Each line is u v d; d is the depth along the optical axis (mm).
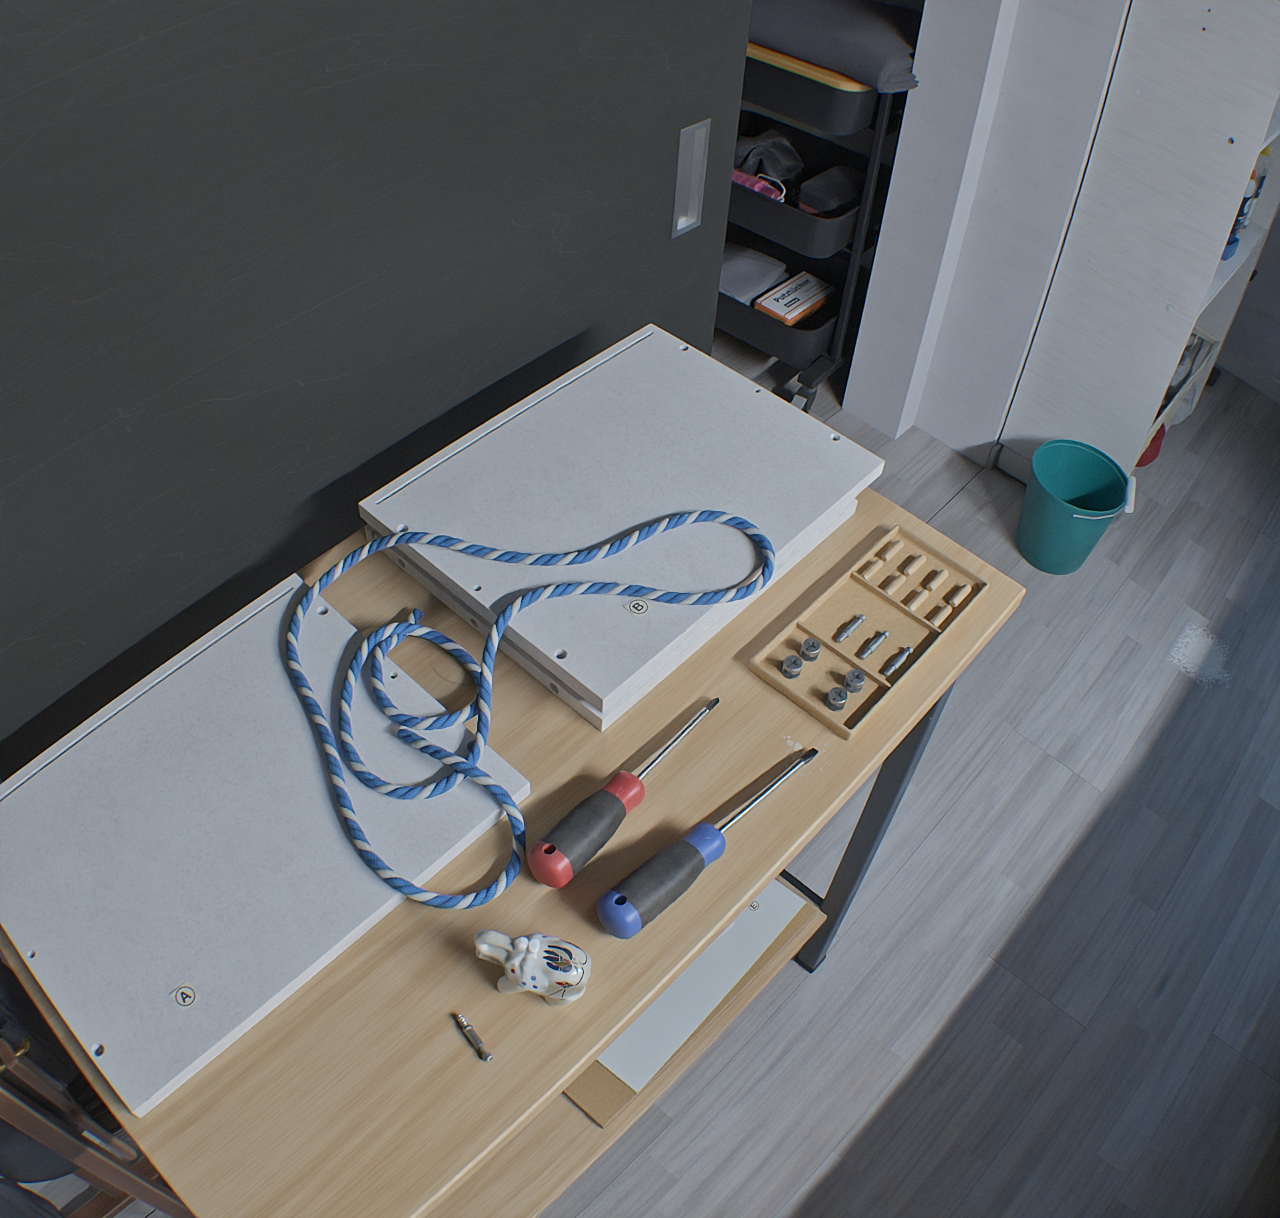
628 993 696
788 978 1534
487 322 1013
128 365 727
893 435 2297
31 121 554
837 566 949
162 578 870
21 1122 698
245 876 712
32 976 659
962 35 1643
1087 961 1560
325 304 846
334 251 820
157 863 711
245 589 960
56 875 695
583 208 1020
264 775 764
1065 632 1986
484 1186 1159
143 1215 1223
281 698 808
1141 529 2183
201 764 765
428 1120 631
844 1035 1480
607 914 702
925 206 1912
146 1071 614
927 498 2192
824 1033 1481
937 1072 1445
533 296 1042
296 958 677
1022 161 1790
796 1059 1455
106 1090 616
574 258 1055
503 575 856
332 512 997
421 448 1045
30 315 636
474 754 777
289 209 761
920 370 2190
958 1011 1507
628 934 704
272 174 729
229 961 671
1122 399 1950
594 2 860
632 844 768
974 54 1651
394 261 877
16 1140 845
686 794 796
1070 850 1687
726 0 982
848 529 979
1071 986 1533
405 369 965
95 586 814
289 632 837
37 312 639
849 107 1793
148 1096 603
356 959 697
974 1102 1415
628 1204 1310
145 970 659
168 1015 641
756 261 2413
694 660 875
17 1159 872
